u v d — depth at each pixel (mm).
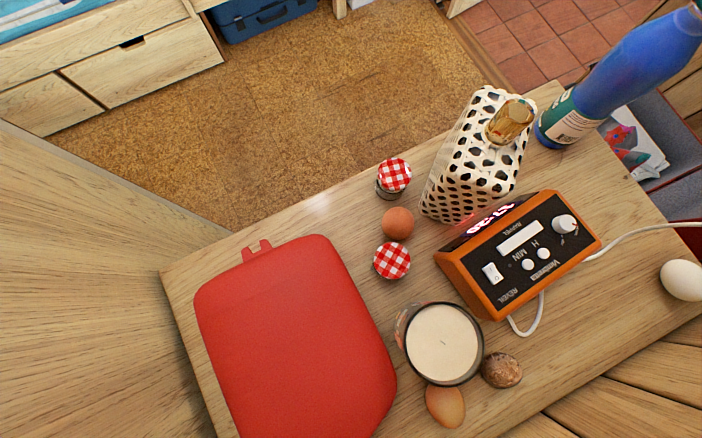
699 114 757
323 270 337
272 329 310
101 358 265
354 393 302
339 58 1409
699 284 340
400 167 360
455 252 339
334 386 301
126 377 281
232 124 1335
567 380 356
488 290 319
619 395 319
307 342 309
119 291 324
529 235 329
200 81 1387
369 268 388
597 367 359
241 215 1238
